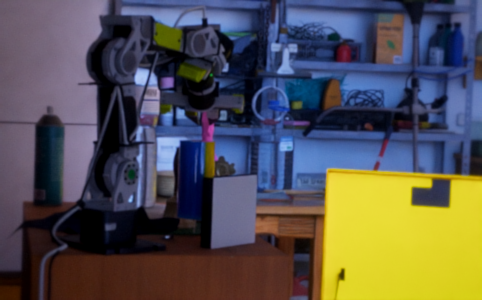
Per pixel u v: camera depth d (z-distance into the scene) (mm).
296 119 5828
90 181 2069
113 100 2028
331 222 3632
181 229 2320
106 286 1981
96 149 2047
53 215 2433
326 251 3640
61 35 2970
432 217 3545
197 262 2009
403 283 3578
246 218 2164
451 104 6295
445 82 6251
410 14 5710
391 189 3576
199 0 5592
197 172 2233
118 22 2061
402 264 3577
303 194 4865
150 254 2000
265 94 6068
